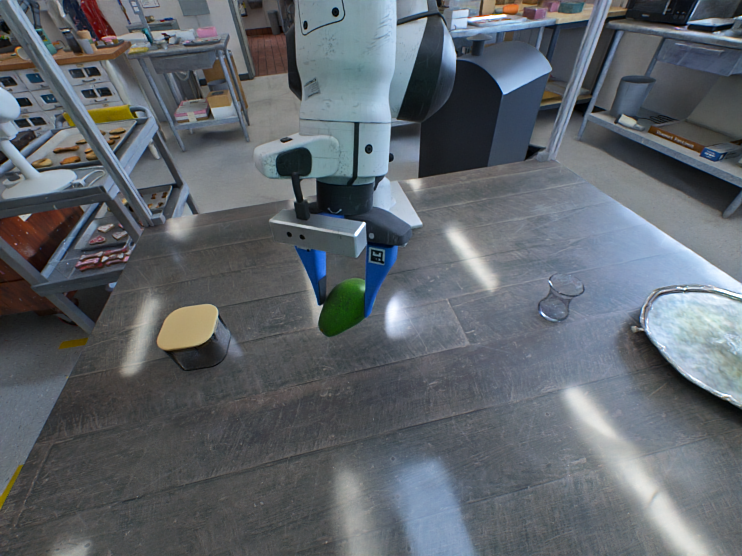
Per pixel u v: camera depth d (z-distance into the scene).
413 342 0.667
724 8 2.162
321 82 0.266
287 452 0.530
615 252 0.824
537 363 0.617
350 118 0.272
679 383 0.574
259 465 0.519
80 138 1.476
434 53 0.329
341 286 0.403
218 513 0.477
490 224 0.941
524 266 0.807
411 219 0.962
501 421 0.545
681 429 0.521
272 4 9.093
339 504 0.475
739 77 2.284
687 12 2.129
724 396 0.528
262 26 9.354
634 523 0.441
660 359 0.608
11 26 0.684
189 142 3.681
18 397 1.503
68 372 1.582
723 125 2.363
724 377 0.557
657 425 0.527
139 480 0.515
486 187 1.090
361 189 0.317
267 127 3.884
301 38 0.260
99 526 0.475
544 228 0.912
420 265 0.833
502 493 0.473
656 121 2.689
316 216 0.304
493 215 0.972
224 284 0.827
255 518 0.470
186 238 0.983
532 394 0.575
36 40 0.712
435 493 0.478
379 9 0.247
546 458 0.502
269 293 0.794
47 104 2.858
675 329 0.629
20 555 0.457
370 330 0.695
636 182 2.501
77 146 1.375
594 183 2.529
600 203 0.982
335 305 0.394
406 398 0.583
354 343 0.674
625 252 0.822
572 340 0.648
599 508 0.454
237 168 3.119
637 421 0.533
